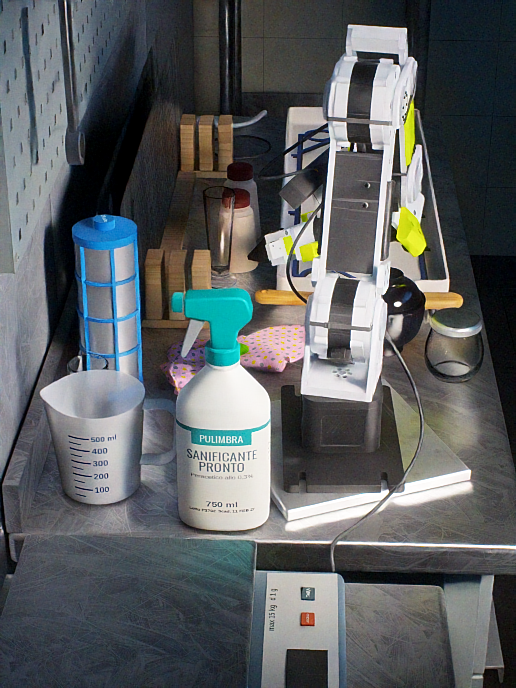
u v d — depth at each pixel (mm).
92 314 1660
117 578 1252
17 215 1419
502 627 2739
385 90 1471
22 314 1556
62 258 1802
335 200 1530
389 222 1535
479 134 3811
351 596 1387
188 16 3548
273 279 2000
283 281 1927
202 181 2315
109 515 1503
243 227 1992
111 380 1548
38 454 1548
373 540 1468
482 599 1578
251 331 1864
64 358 1701
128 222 1656
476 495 1538
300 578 1297
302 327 1867
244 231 1995
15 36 1390
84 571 1260
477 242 3958
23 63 1435
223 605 1220
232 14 3171
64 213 1810
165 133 2143
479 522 1495
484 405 1703
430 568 1475
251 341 1821
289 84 3766
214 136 2343
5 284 1465
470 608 1528
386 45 1541
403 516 1504
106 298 1646
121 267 1635
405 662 1304
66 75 1416
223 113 3267
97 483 1502
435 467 1562
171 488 1548
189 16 3577
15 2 1387
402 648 1321
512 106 3771
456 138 3819
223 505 1461
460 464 1568
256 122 2560
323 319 1516
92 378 1547
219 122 2295
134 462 1515
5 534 1492
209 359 1404
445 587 1516
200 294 1382
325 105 1503
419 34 3165
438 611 1368
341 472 1535
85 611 1212
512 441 3320
